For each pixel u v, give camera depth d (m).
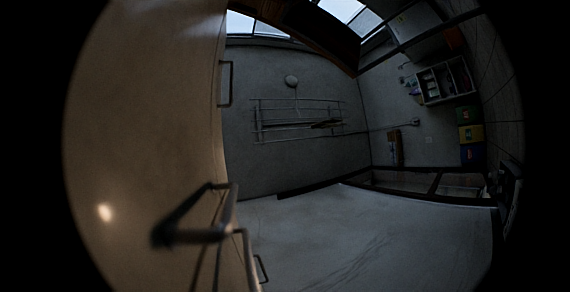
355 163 2.434
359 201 1.168
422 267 0.233
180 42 0.062
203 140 0.151
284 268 0.505
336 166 2.248
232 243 0.182
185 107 0.094
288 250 0.658
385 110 2.174
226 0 0.190
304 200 1.475
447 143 1.113
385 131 2.242
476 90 0.452
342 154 2.319
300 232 0.848
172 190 0.060
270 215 1.176
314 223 0.948
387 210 0.850
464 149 0.738
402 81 1.677
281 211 1.249
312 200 1.440
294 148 1.982
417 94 1.428
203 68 0.142
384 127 2.239
